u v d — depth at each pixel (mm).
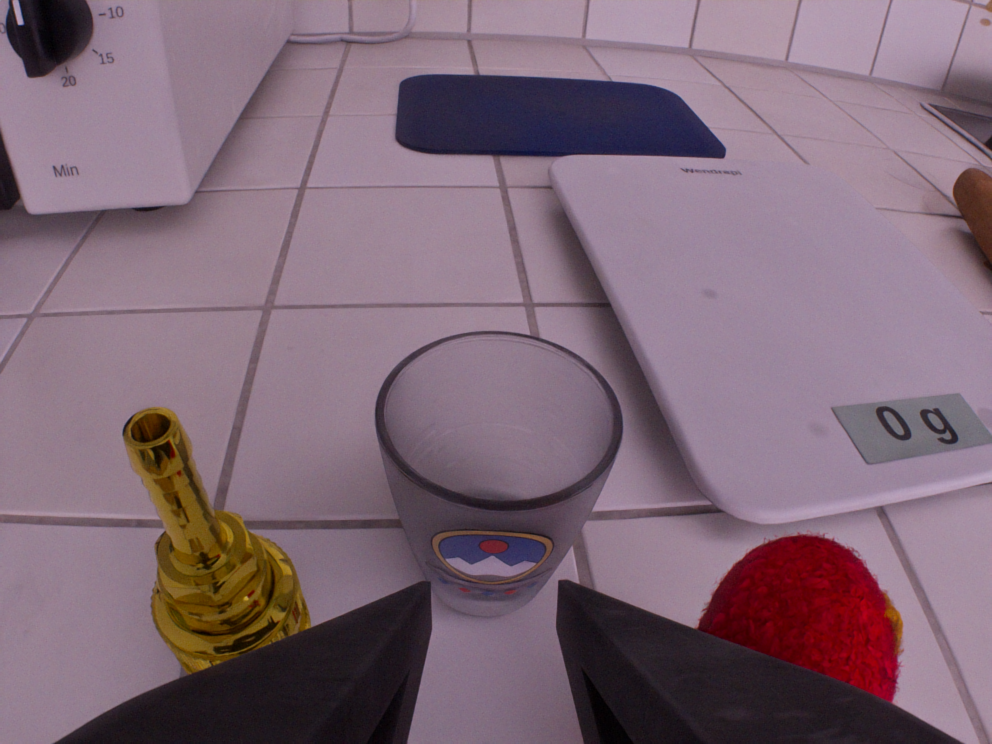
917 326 236
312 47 512
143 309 249
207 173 334
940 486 177
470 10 531
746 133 419
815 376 210
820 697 56
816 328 230
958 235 342
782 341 223
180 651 128
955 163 435
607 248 260
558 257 286
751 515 170
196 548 119
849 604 77
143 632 152
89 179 258
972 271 311
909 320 238
